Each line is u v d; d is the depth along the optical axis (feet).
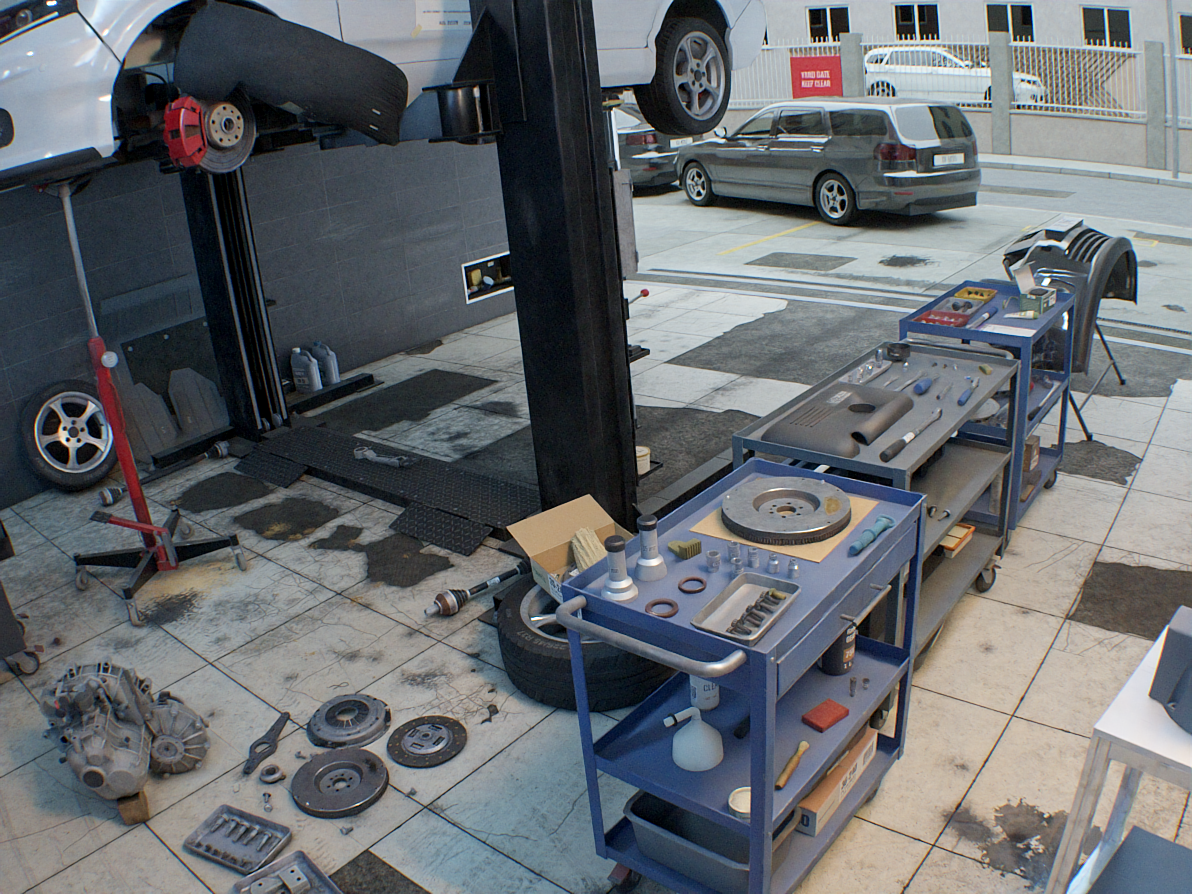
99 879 7.228
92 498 15.702
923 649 9.080
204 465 16.668
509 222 11.011
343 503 14.497
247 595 11.997
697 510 6.938
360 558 12.726
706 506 7.010
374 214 21.064
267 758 8.852
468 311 23.938
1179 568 10.270
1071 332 11.788
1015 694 8.654
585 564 10.010
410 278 22.279
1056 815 7.055
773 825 5.668
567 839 7.610
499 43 9.984
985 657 9.288
